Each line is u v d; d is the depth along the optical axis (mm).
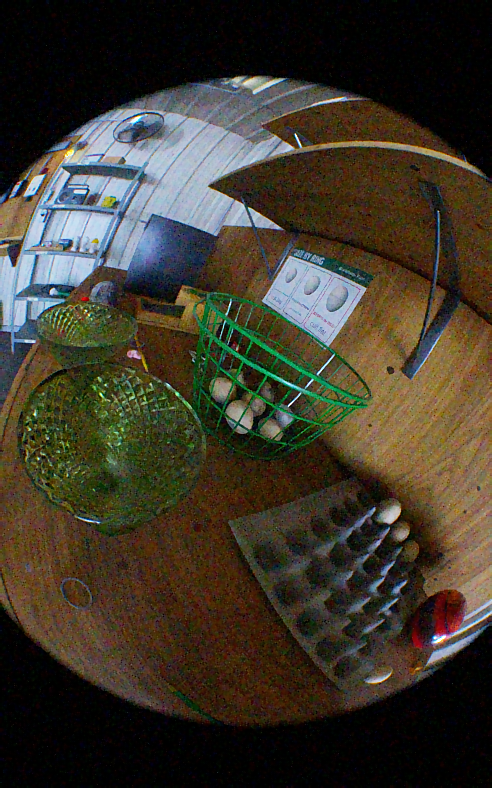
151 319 508
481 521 172
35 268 872
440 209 91
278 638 124
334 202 249
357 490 358
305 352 525
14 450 128
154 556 157
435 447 283
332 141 227
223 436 343
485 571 110
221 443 327
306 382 519
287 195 309
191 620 117
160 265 645
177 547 177
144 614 102
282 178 238
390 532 278
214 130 688
